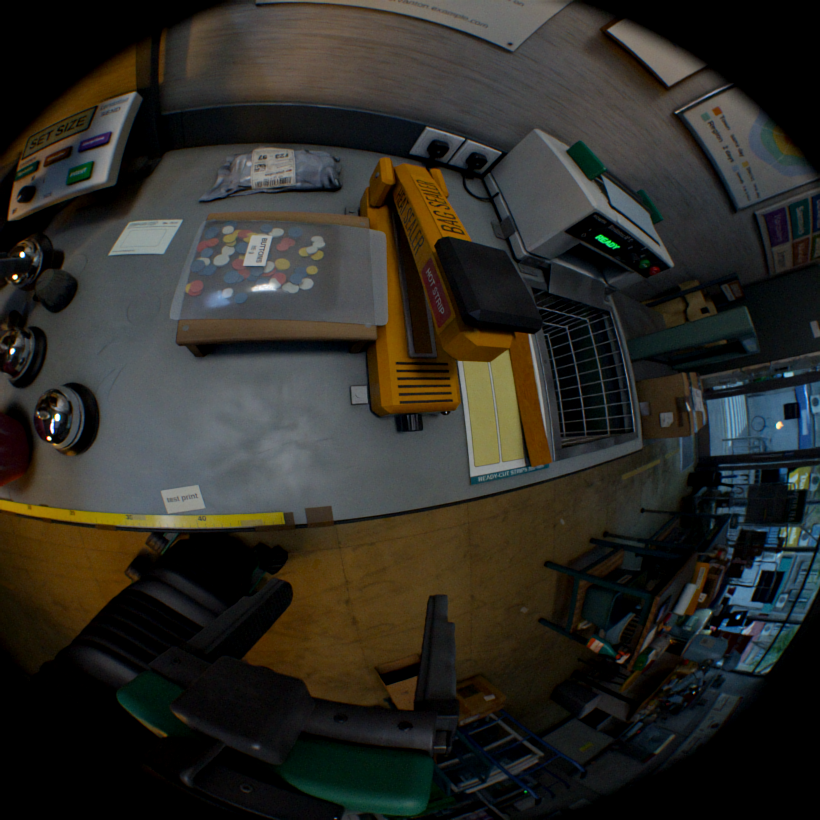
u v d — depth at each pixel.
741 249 0.536
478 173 0.503
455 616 1.247
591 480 1.710
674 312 0.981
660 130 0.228
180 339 0.232
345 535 1.138
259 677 0.052
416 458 0.371
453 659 0.092
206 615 0.413
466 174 0.484
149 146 0.221
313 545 1.085
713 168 0.252
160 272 0.278
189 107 0.189
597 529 1.702
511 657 1.334
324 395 0.342
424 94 0.287
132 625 0.246
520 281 0.211
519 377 0.445
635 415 0.578
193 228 0.298
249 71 0.161
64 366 0.215
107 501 0.224
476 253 0.206
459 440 0.396
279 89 0.229
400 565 1.197
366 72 0.221
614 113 0.239
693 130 0.167
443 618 0.128
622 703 0.975
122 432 0.246
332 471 0.333
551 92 0.235
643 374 0.775
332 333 0.287
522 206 0.433
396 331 0.319
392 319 0.319
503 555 1.392
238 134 0.302
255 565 0.820
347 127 0.348
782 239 0.314
